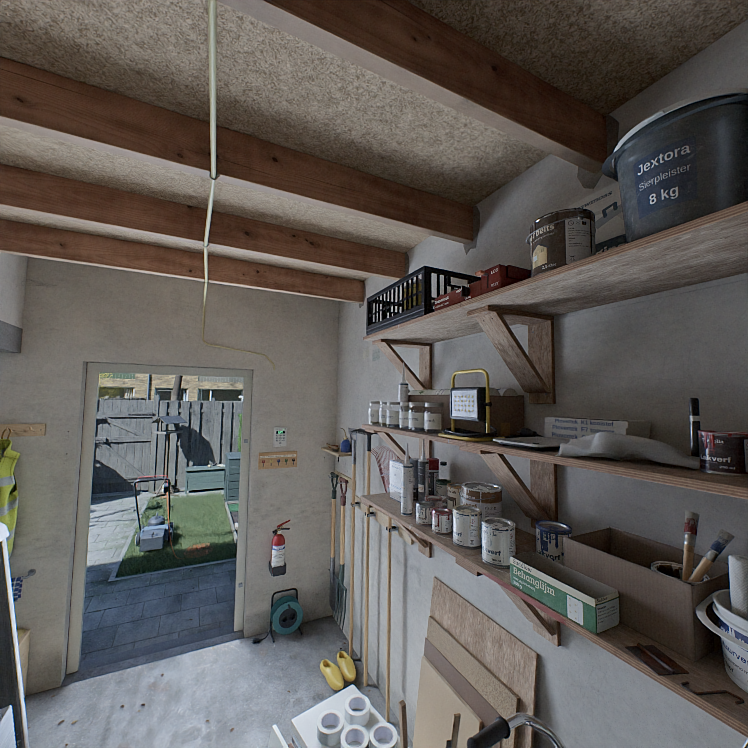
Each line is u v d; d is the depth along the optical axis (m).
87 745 1.923
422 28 0.846
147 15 0.874
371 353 2.640
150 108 1.135
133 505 6.142
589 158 1.112
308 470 3.096
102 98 1.081
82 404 2.490
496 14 0.860
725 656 0.656
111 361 2.525
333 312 3.278
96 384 2.569
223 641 2.757
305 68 1.008
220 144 1.222
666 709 0.948
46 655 2.289
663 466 0.743
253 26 0.896
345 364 3.090
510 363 1.293
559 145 1.057
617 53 0.951
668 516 0.962
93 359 2.480
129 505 6.157
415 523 1.433
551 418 1.132
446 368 1.842
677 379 0.957
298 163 1.341
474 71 0.912
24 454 2.296
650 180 0.713
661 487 0.979
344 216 1.822
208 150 1.204
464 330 1.585
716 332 0.889
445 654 1.658
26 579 2.267
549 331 1.291
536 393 1.329
